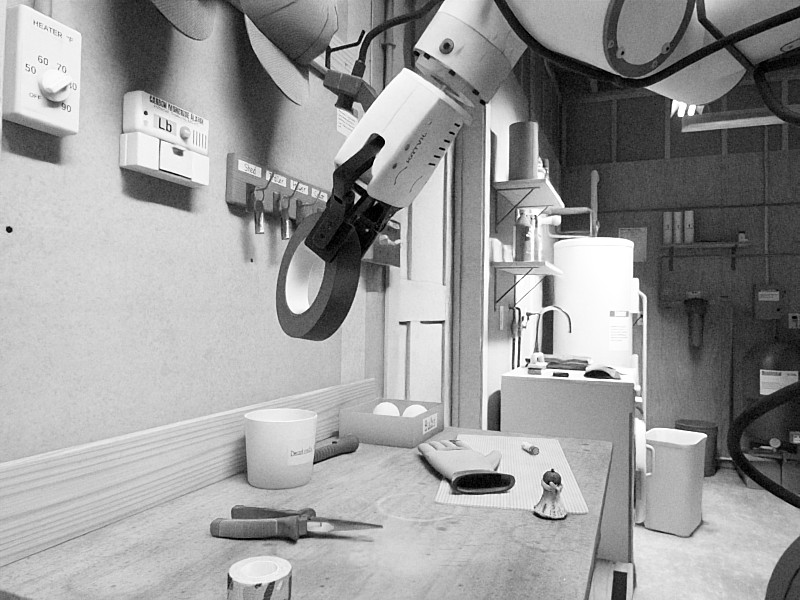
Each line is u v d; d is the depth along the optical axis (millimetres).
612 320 3631
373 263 1435
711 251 4519
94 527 673
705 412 4500
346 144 480
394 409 1248
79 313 677
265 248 1017
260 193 976
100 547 627
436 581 562
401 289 1921
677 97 482
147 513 734
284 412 941
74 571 568
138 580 553
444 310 2352
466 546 647
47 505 618
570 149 4965
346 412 1159
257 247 996
